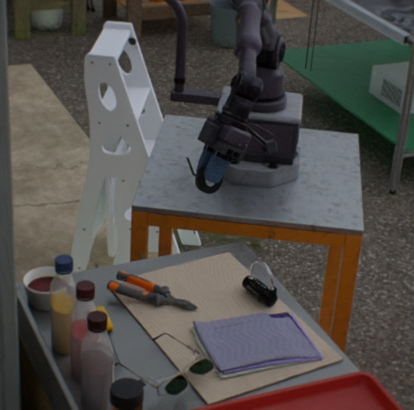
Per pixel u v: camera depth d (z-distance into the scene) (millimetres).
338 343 2430
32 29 6207
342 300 2371
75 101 5237
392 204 4435
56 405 1738
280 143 2412
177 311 2002
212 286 2091
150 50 6008
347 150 2657
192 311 2005
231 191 2403
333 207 2364
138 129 3406
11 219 1604
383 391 1786
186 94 2473
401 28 4247
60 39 6077
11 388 1762
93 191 3535
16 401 1780
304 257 3980
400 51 5592
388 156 4883
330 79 5128
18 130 4870
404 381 3313
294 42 6313
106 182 3507
